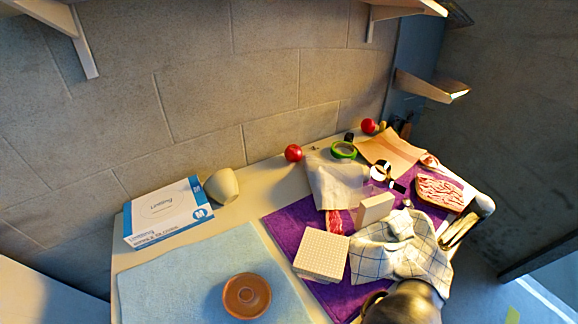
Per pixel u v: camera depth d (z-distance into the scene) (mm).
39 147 267
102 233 471
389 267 328
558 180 550
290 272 375
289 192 561
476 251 1057
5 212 259
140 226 375
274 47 479
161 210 418
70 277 459
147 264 357
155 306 287
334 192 521
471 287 873
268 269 376
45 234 348
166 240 420
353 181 543
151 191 511
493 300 767
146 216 399
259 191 564
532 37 500
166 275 345
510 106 698
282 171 633
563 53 420
